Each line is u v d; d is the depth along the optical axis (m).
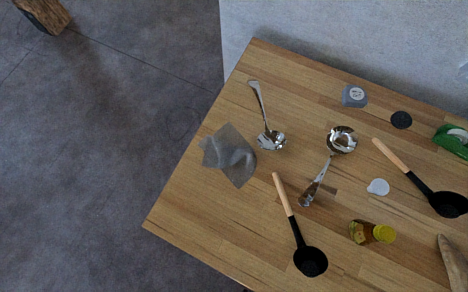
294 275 0.683
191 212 0.745
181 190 0.767
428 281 0.669
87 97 1.917
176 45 2.045
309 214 0.733
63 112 1.882
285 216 0.733
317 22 0.853
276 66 0.897
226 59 1.302
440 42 0.719
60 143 1.803
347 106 0.830
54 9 1.997
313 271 0.663
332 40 0.888
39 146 1.801
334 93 0.855
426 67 0.809
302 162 0.783
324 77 0.876
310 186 0.723
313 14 0.833
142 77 1.958
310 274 0.619
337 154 0.779
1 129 1.854
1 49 2.089
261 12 0.928
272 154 0.794
